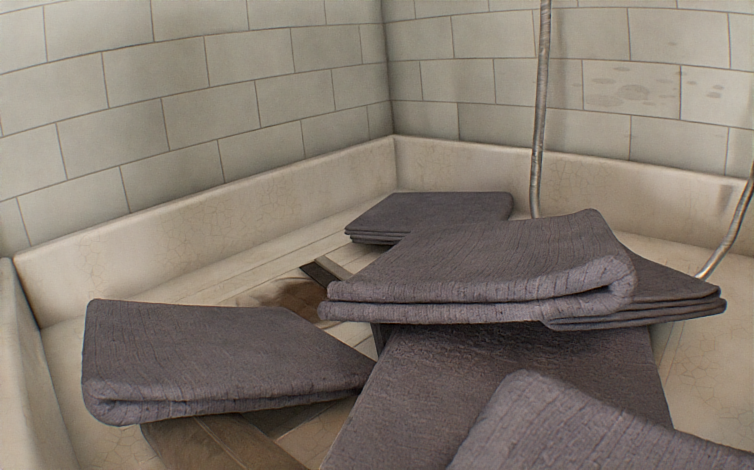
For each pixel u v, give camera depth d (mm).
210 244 590
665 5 440
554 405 154
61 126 447
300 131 710
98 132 484
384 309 270
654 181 499
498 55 654
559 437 147
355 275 325
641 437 137
